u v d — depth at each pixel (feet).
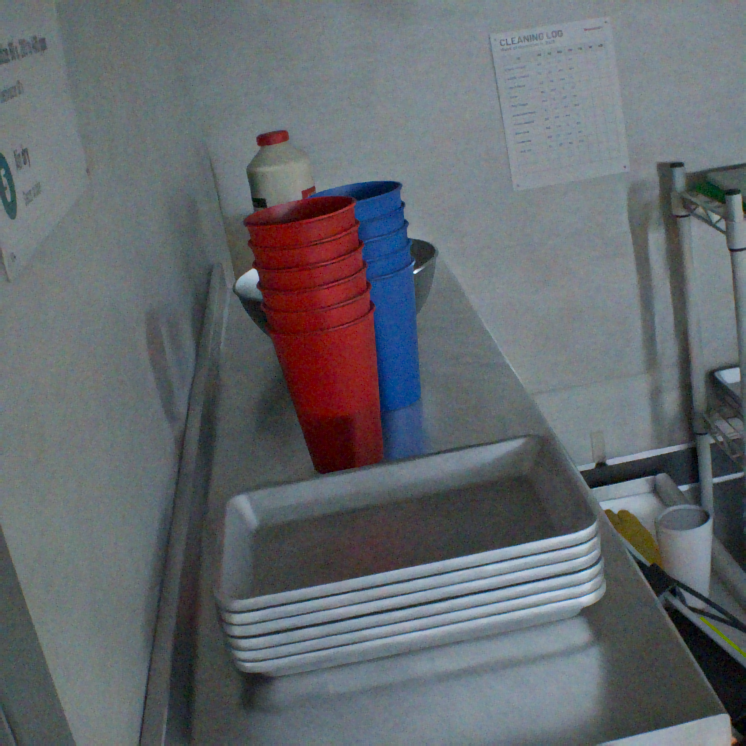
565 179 6.847
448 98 6.651
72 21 2.837
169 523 2.927
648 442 7.438
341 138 6.669
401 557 2.531
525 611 2.380
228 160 6.650
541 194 6.874
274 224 3.084
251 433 3.789
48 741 1.487
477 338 4.284
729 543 7.732
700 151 6.874
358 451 3.335
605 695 2.186
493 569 2.337
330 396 3.251
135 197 3.424
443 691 2.298
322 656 2.368
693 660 2.238
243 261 6.842
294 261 3.112
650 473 7.481
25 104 2.115
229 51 6.458
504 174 6.818
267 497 2.801
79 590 1.898
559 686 2.242
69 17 2.803
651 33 6.627
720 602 6.023
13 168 1.945
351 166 6.725
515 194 6.861
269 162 4.972
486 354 4.106
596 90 6.696
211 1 6.361
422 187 6.800
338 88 6.578
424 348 4.281
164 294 3.672
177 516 2.970
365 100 6.613
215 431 3.852
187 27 6.394
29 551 1.659
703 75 6.730
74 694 1.725
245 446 3.694
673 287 7.127
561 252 6.995
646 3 6.569
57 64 2.493
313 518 2.784
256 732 2.269
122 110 3.467
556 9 6.540
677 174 6.719
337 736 2.216
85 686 1.799
